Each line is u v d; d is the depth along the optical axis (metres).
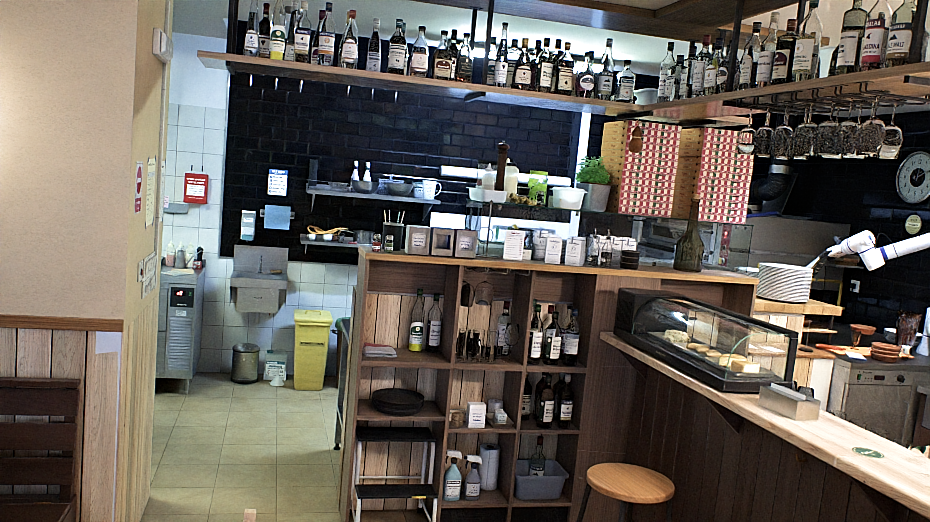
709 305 3.500
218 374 6.455
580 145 6.942
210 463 4.575
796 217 5.740
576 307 4.191
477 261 3.790
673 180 4.385
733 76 3.235
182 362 5.762
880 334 5.350
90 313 2.980
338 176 6.525
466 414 3.971
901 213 5.274
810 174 6.204
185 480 4.305
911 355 4.632
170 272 5.830
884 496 2.340
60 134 2.873
